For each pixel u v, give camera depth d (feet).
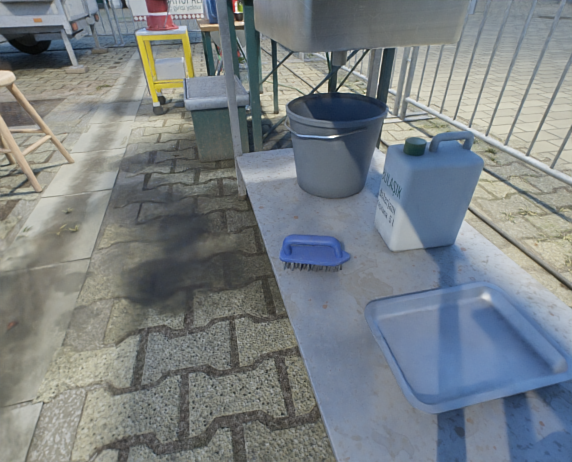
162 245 3.872
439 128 6.752
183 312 3.075
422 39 2.246
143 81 10.509
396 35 2.189
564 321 2.130
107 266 3.627
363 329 2.110
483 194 4.662
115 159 5.828
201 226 4.163
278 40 2.437
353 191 3.380
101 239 3.995
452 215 2.519
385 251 2.714
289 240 2.435
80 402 2.444
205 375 2.575
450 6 2.165
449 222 2.560
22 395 2.484
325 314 2.210
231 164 5.561
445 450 1.558
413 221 2.499
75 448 2.182
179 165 5.563
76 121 7.475
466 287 2.249
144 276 3.458
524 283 2.402
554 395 1.754
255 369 2.613
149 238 3.975
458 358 1.929
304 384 2.504
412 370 1.875
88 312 3.119
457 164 2.262
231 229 4.100
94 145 6.376
